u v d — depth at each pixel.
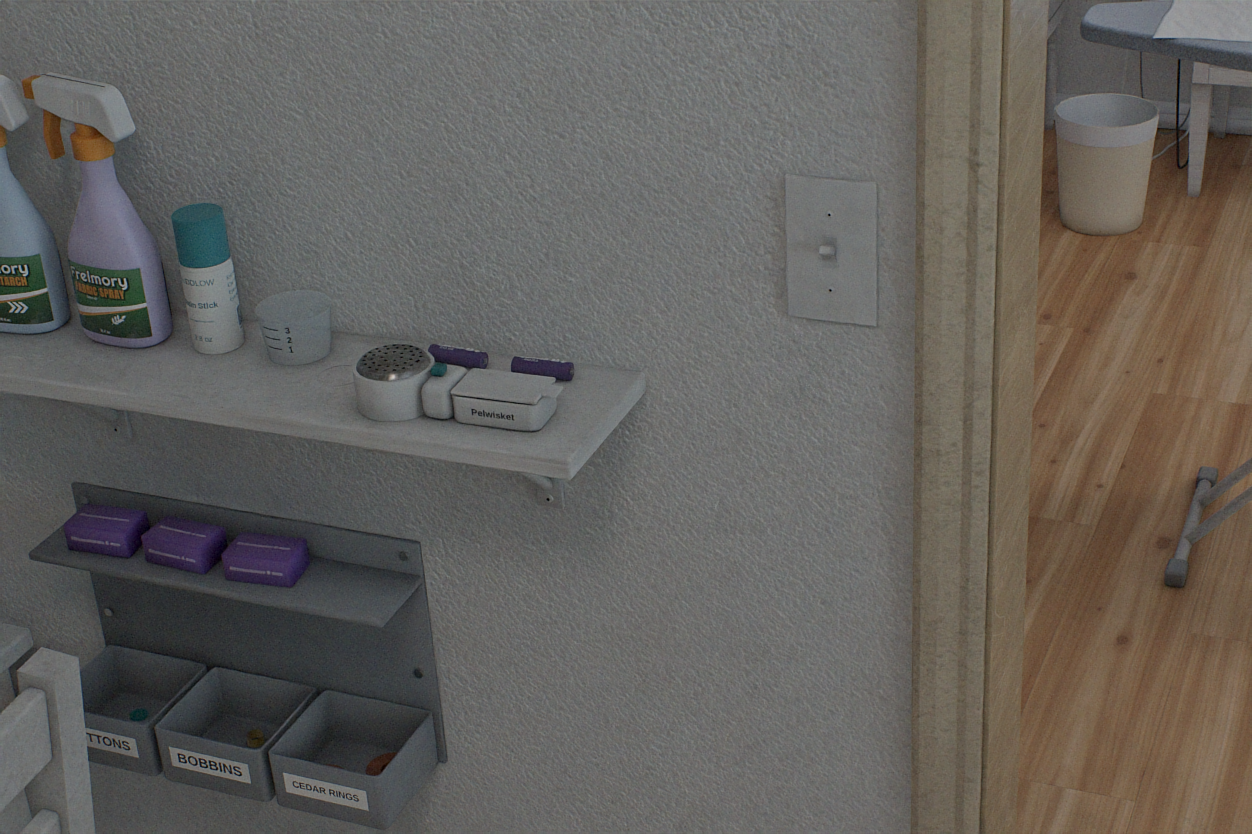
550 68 1.526
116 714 1.999
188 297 1.675
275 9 1.598
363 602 1.772
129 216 1.674
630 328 1.606
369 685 1.894
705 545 1.676
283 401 1.611
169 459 1.869
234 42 1.627
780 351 1.562
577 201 1.571
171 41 1.651
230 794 1.881
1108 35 3.014
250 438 1.817
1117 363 3.971
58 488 1.944
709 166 1.512
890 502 1.586
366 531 1.815
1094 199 4.468
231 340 1.693
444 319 1.673
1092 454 3.665
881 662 1.661
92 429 1.889
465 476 1.741
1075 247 4.468
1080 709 3.005
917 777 1.682
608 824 1.865
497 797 1.905
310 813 2.018
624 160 1.538
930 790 1.683
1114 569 3.330
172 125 1.690
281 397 1.617
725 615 1.701
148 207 1.740
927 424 1.524
